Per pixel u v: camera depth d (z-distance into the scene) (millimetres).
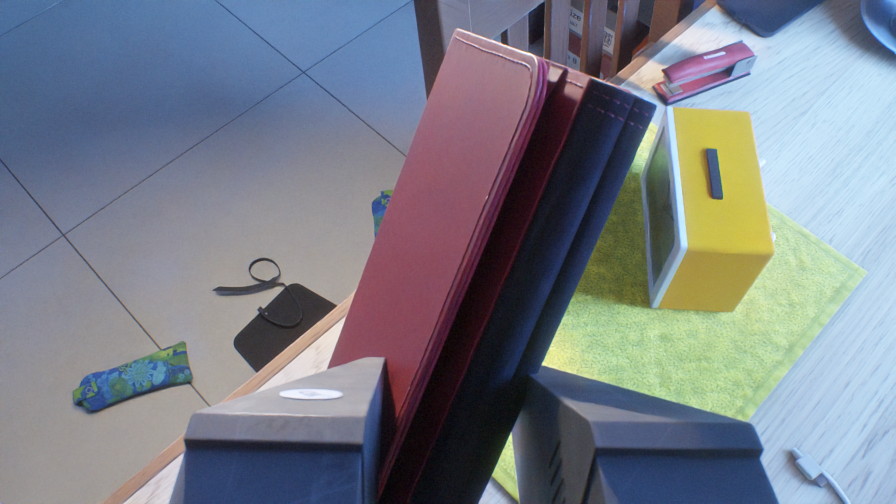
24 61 1688
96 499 1195
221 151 1554
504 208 178
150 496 535
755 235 530
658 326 599
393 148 1558
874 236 648
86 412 1269
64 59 1690
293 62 1682
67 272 1408
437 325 170
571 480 123
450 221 182
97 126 1589
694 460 109
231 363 1315
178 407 1274
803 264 628
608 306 608
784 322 601
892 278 626
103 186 1509
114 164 1537
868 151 695
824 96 730
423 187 212
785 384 579
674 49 761
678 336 595
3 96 1634
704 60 706
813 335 595
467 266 165
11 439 1244
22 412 1268
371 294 232
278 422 108
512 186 177
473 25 611
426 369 171
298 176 1521
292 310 1363
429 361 171
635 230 645
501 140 165
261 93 1635
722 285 565
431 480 176
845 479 541
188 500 99
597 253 634
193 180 1516
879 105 724
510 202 175
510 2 630
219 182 1514
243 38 1721
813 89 734
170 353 1306
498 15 628
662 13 871
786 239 641
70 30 1738
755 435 111
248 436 106
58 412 1269
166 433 1251
